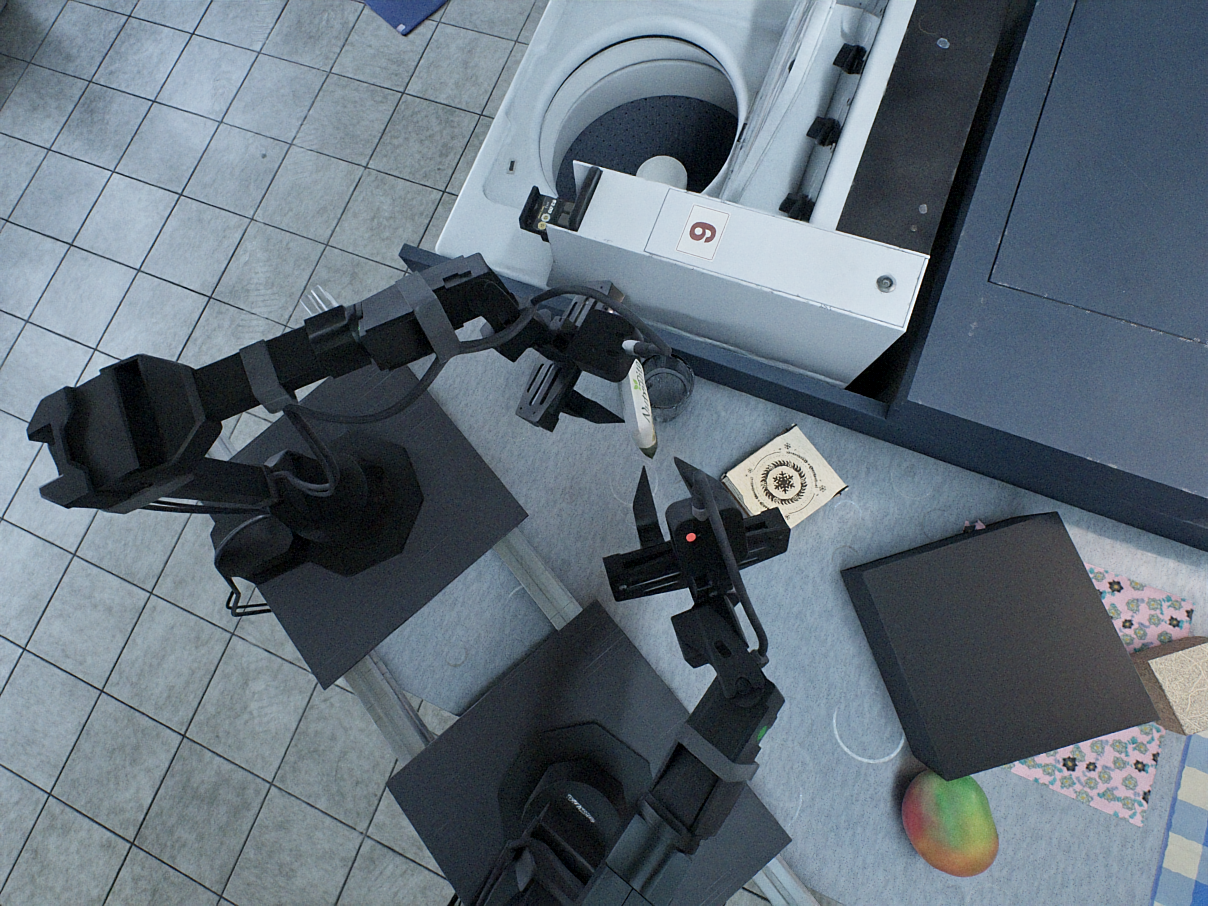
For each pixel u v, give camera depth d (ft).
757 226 2.395
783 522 1.566
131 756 5.962
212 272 7.009
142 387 1.604
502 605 2.902
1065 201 2.290
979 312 2.241
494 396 3.125
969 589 2.399
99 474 1.484
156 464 1.528
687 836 1.232
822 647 2.702
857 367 2.679
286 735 5.831
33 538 6.574
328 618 2.831
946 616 2.388
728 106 3.929
